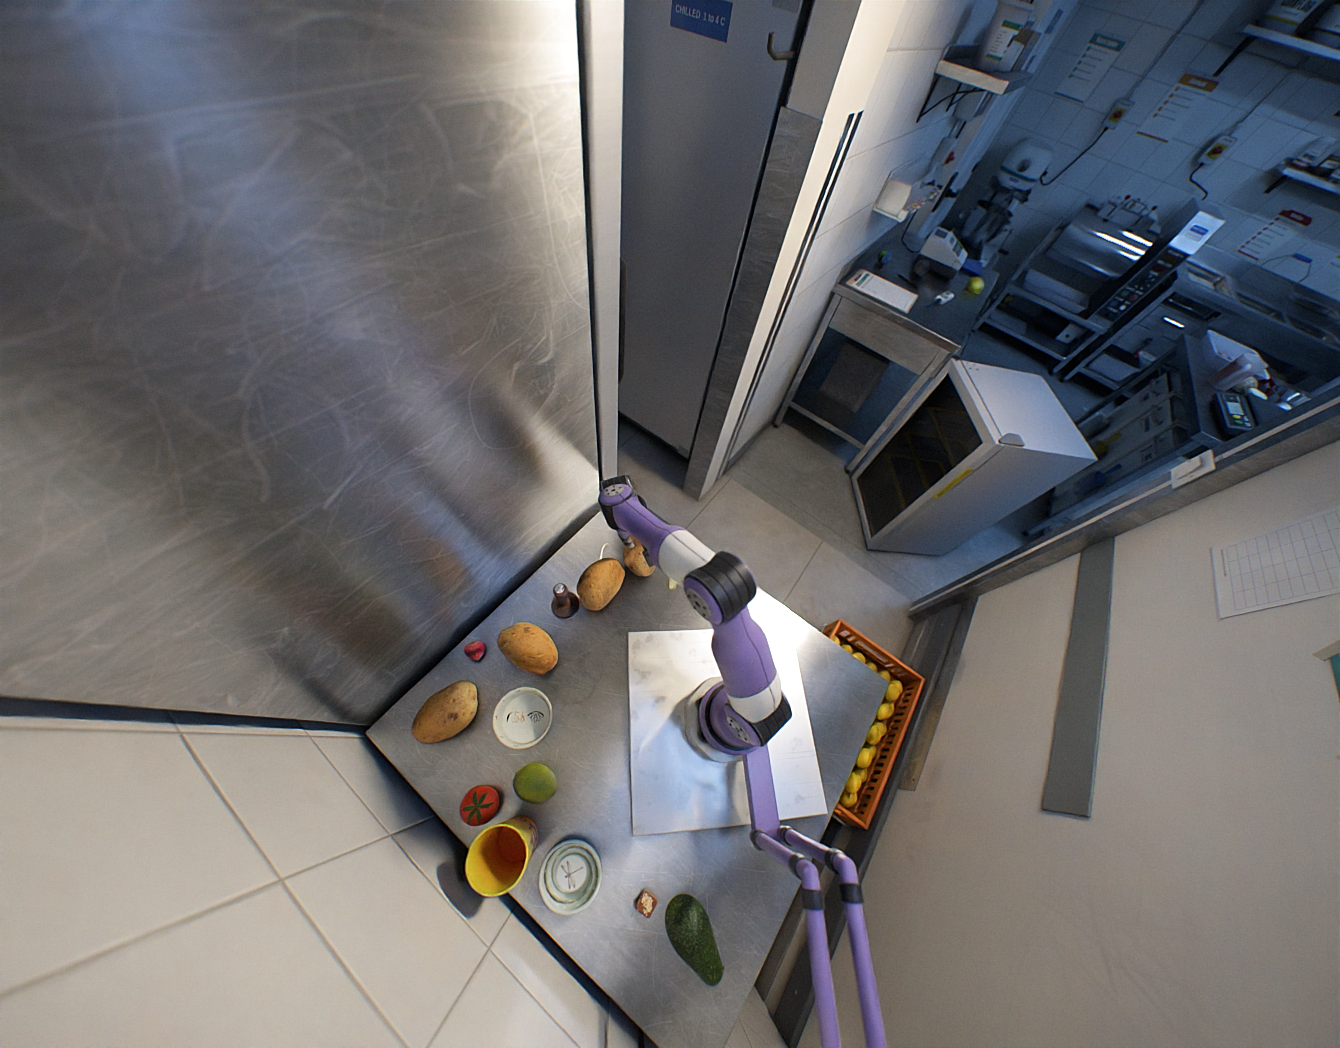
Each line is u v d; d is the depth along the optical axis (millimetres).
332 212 248
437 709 609
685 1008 520
